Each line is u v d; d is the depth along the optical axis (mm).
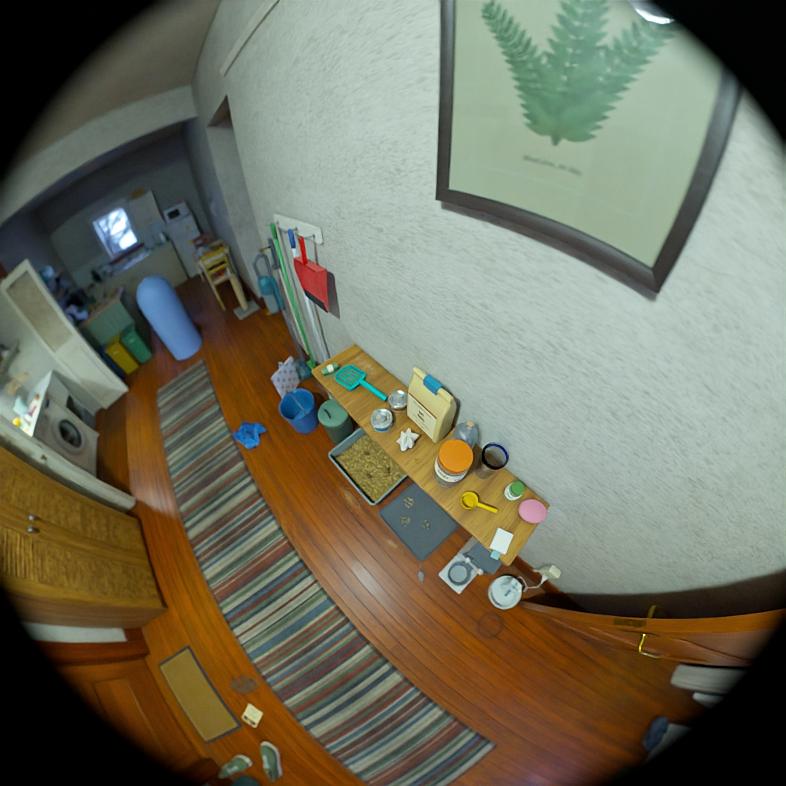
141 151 2141
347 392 1095
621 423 433
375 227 695
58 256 1850
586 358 440
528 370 578
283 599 1174
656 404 350
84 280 2526
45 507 491
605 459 506
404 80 330
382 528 1514
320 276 978
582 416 513
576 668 798
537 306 471
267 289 1601
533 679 814
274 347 2605
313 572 1310
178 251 3518
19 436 477
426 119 373
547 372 536
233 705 634
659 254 228
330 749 539
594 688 665
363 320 1088
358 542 1451
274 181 981
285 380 2062
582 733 455
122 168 2061
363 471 1717
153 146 2252
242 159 1115
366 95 406
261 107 680
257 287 2885
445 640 1050
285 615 1109
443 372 857
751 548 186
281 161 835
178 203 3114
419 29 224
